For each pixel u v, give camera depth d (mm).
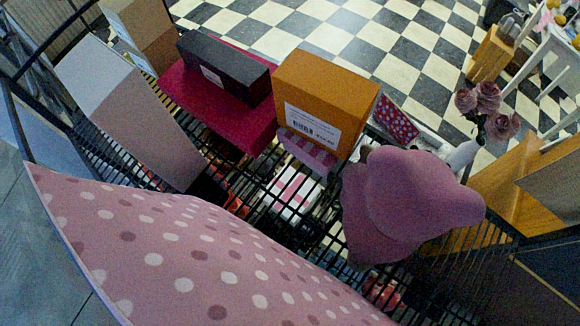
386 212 209
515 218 530
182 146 314
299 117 303
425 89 1798
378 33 2037
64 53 2169
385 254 255
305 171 1583
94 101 179
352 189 273
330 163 330
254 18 2148
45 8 1666
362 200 264
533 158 592
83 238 117
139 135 239
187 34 360
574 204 218
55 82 1510
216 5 2272
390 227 213
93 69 195
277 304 140
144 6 326
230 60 332
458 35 2061
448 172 201
